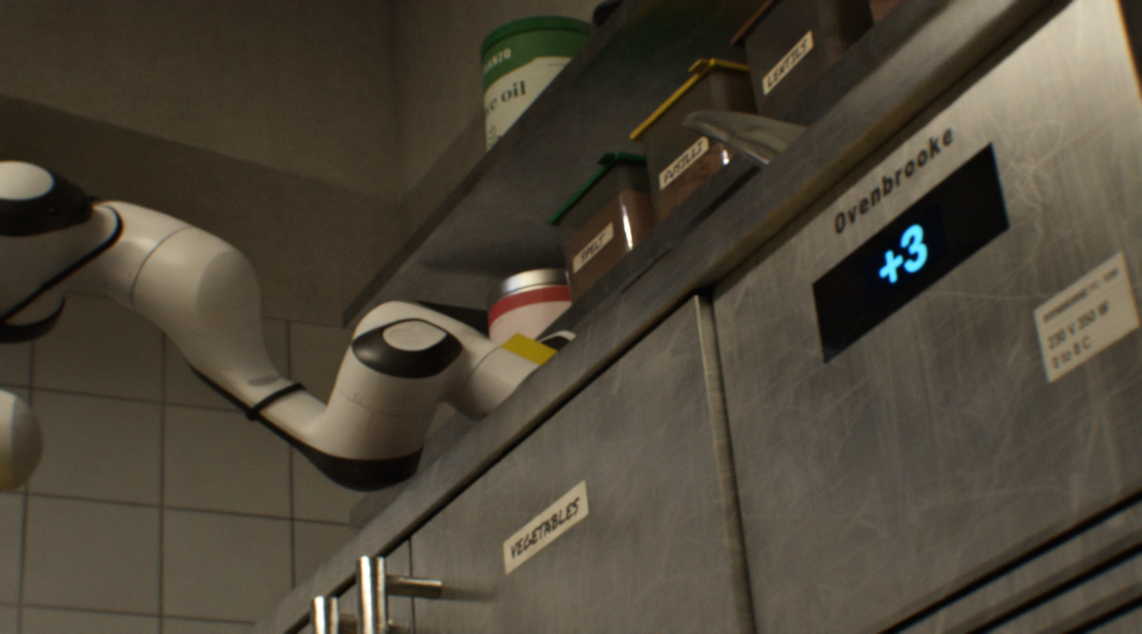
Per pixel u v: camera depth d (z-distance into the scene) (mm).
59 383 3628
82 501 3542
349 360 2208
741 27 2699
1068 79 1177
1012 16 1214
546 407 1637
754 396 1408
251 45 4124
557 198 3042
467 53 3912
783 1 2426
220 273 2269
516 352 2273
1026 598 1132
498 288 2870
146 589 3511
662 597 1449
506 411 1696
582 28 3110
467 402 2262
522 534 1649
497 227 3105
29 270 2258
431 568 1789
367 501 3091
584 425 1590
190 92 4017
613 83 2793
